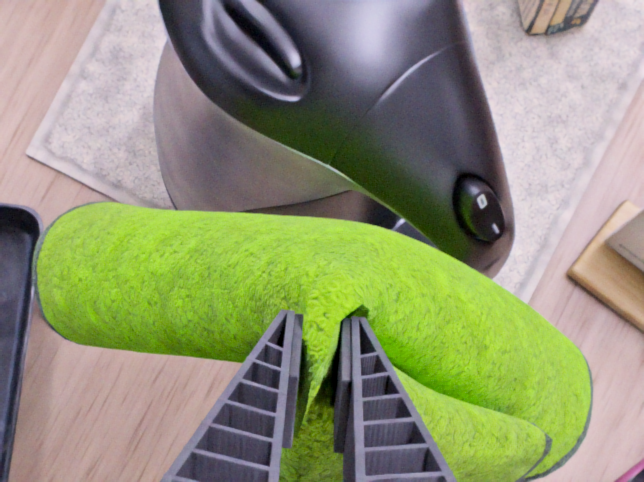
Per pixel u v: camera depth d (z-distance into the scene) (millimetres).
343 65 401
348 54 400
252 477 189
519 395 337
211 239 314
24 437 616
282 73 410
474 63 419
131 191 624
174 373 619
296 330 246
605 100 627
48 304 394
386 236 298
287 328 245
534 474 372
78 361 620
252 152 439
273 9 403
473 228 426
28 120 632
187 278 315
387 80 402
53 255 386
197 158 481
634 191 626
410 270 283
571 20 613
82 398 618
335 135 407
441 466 194
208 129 453
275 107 406
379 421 208
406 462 201
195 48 411
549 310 621
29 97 633
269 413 207
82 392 618
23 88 633
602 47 630
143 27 632
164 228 344
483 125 420
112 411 617
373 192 420
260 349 233
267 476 188
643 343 619
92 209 392
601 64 629
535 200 622
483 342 310
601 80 628
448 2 410
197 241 319
